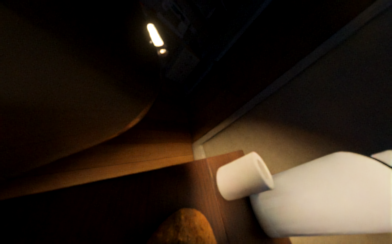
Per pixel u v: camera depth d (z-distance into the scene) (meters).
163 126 0.921
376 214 0.077
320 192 0.102
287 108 0.535
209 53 1.504
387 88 0.328
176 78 1.636
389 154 0.092
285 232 0.112
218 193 0.122
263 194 0.140
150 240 0.057
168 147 0.809
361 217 0.082
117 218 0.058
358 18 0.434
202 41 1.708
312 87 0.486
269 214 0.124
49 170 0.363
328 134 0.395
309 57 0.530
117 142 0.583
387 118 0.310
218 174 0.139
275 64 0.677
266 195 0.137
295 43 0.629
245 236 0.107
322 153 0.389
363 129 0.337
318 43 0.528
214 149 0.805
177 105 1.324
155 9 1.205
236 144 0.682
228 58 1.117
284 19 0.742
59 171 0.377
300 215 0.106
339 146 0.364
